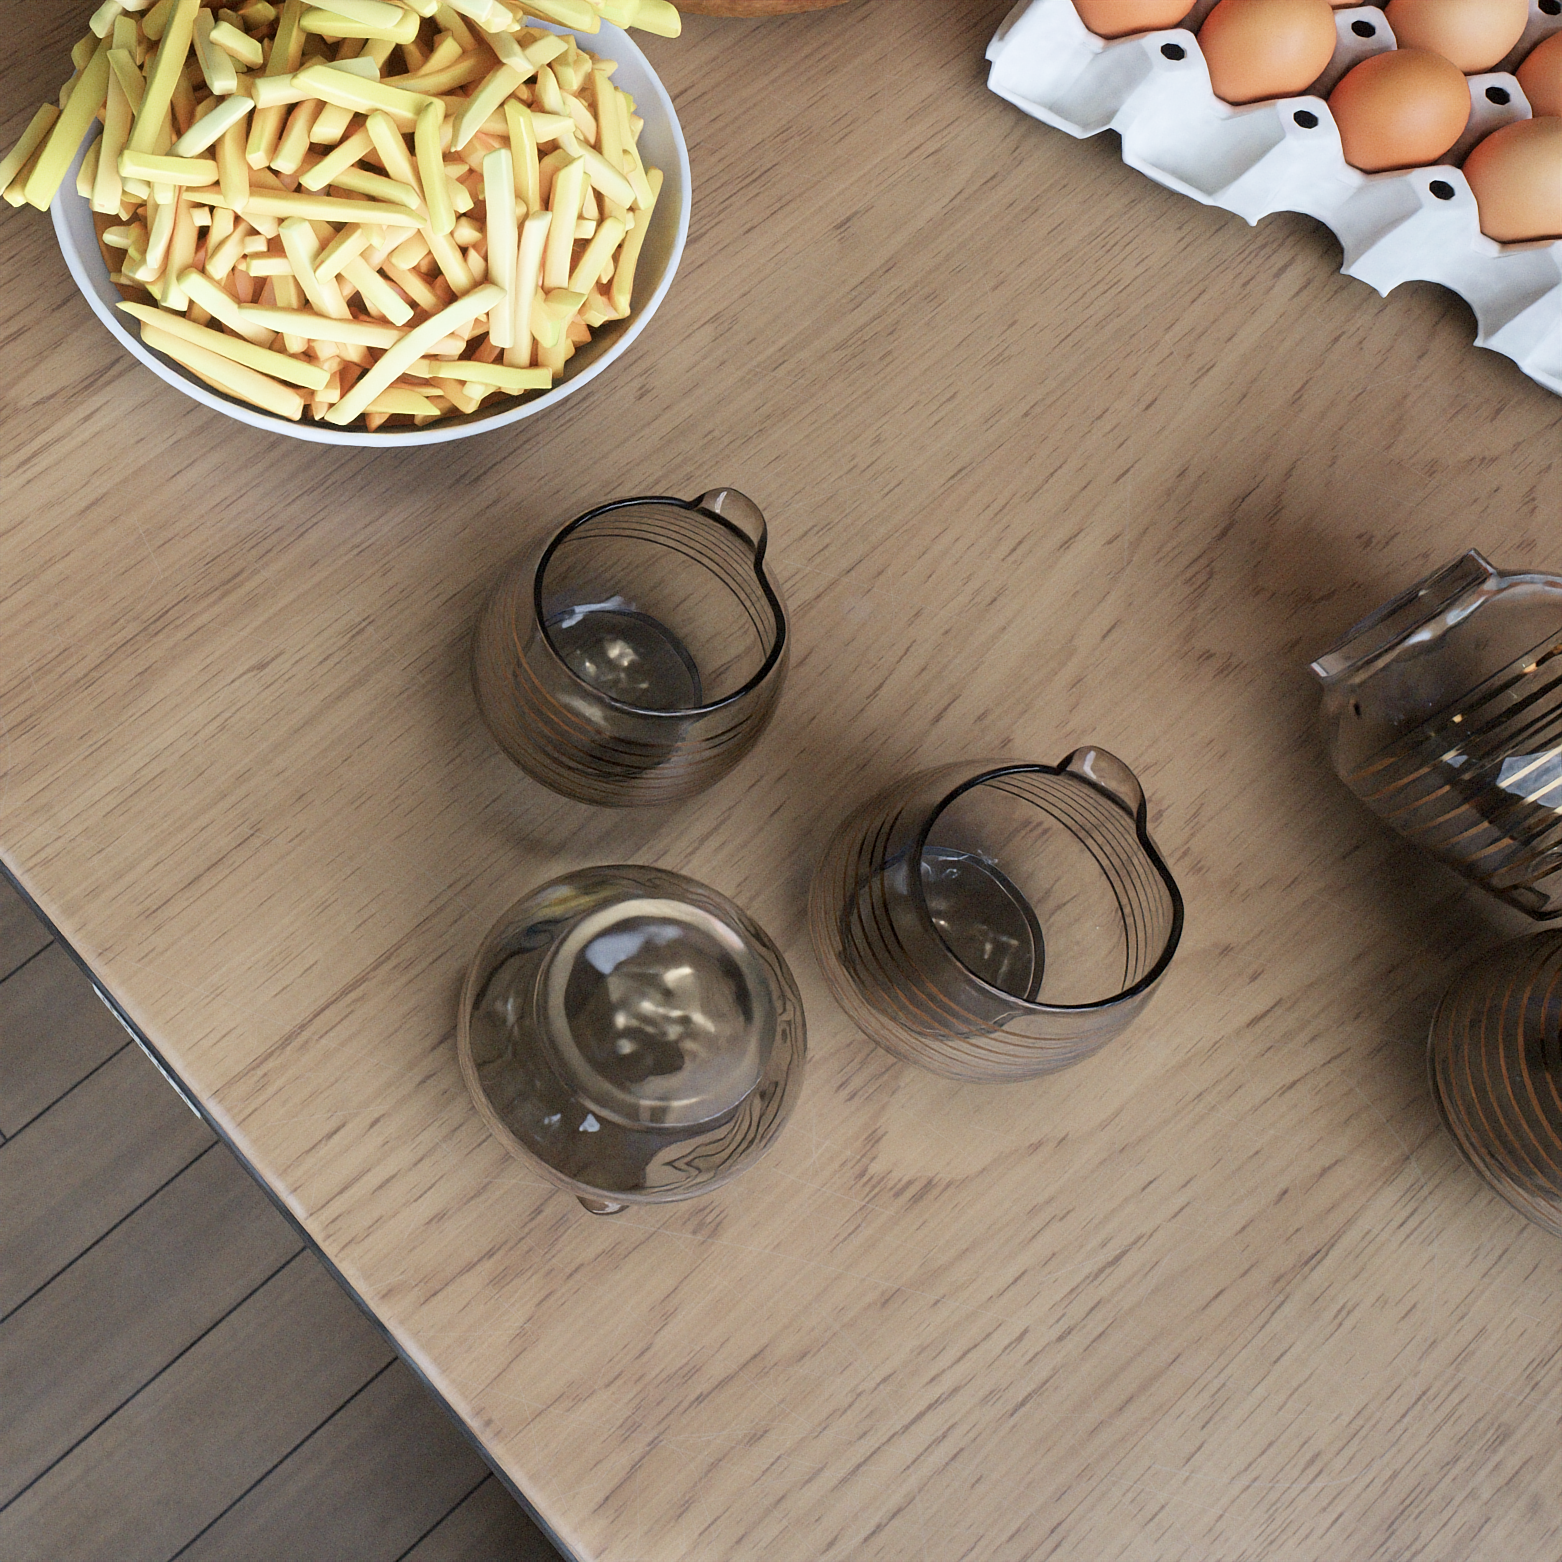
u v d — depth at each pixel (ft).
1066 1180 1.930
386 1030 1.981
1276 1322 1.879
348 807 2.076
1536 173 2.195
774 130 2.441
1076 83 2.413
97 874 2.043
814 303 2.339
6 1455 3.988
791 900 2.042
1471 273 2.291
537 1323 1.870
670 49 2.490
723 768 1.920
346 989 1.997
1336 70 2.341
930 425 2.273
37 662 2.138
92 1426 4.012
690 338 2.317
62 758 2.094
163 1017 1.983
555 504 2.225
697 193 2.401
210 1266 4.141
